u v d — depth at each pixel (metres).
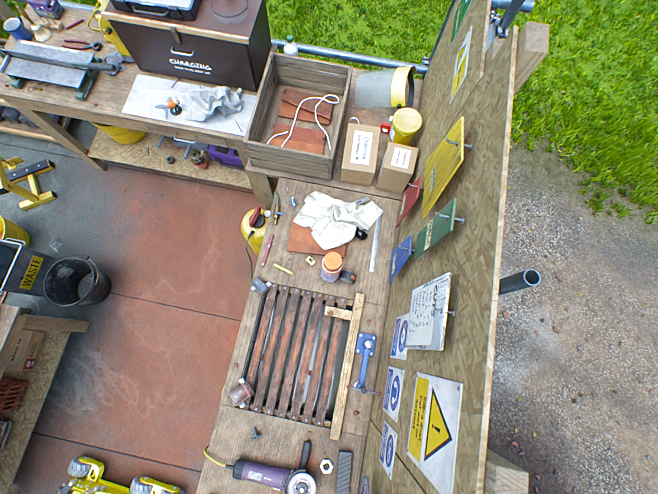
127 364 2.180
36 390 1.984
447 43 1.371
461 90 1.026
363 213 1.584
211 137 1.698
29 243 2.365
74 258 2.103
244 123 1.653
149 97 1.685
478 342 0.592
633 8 6.198
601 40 5.994
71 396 2.129
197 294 2.299
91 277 2.312
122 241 2.386
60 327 1.989
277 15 6.030
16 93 1.687
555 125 5.505
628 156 5.360
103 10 1.468
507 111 0.671
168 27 1.422
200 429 2.089
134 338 2.220
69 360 2.182
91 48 1.760
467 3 1.160
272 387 1.401
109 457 2.044
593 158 5.381
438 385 0.724
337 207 1.560
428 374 0.808
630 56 5.856
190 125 1.647
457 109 1.027
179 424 2.095
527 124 5.529
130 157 2.305
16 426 1.935
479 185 0.733
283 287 1.506
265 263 1.533
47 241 2.381
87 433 2.077
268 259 1.538
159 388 2.146
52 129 2.031
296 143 1.646
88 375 2.161
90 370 2.168
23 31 1.720
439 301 0.754
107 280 2.248
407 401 0.928
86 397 2.128
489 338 0.560
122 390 2.140
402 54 5.860
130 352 2.198
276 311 1.479
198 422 2.099
